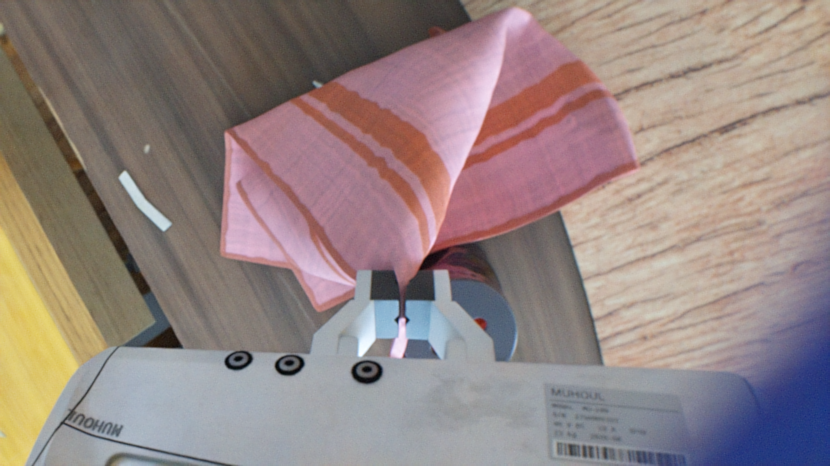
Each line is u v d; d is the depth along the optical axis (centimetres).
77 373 15.1
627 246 17.7
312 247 21.8
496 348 16.3
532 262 21.0
